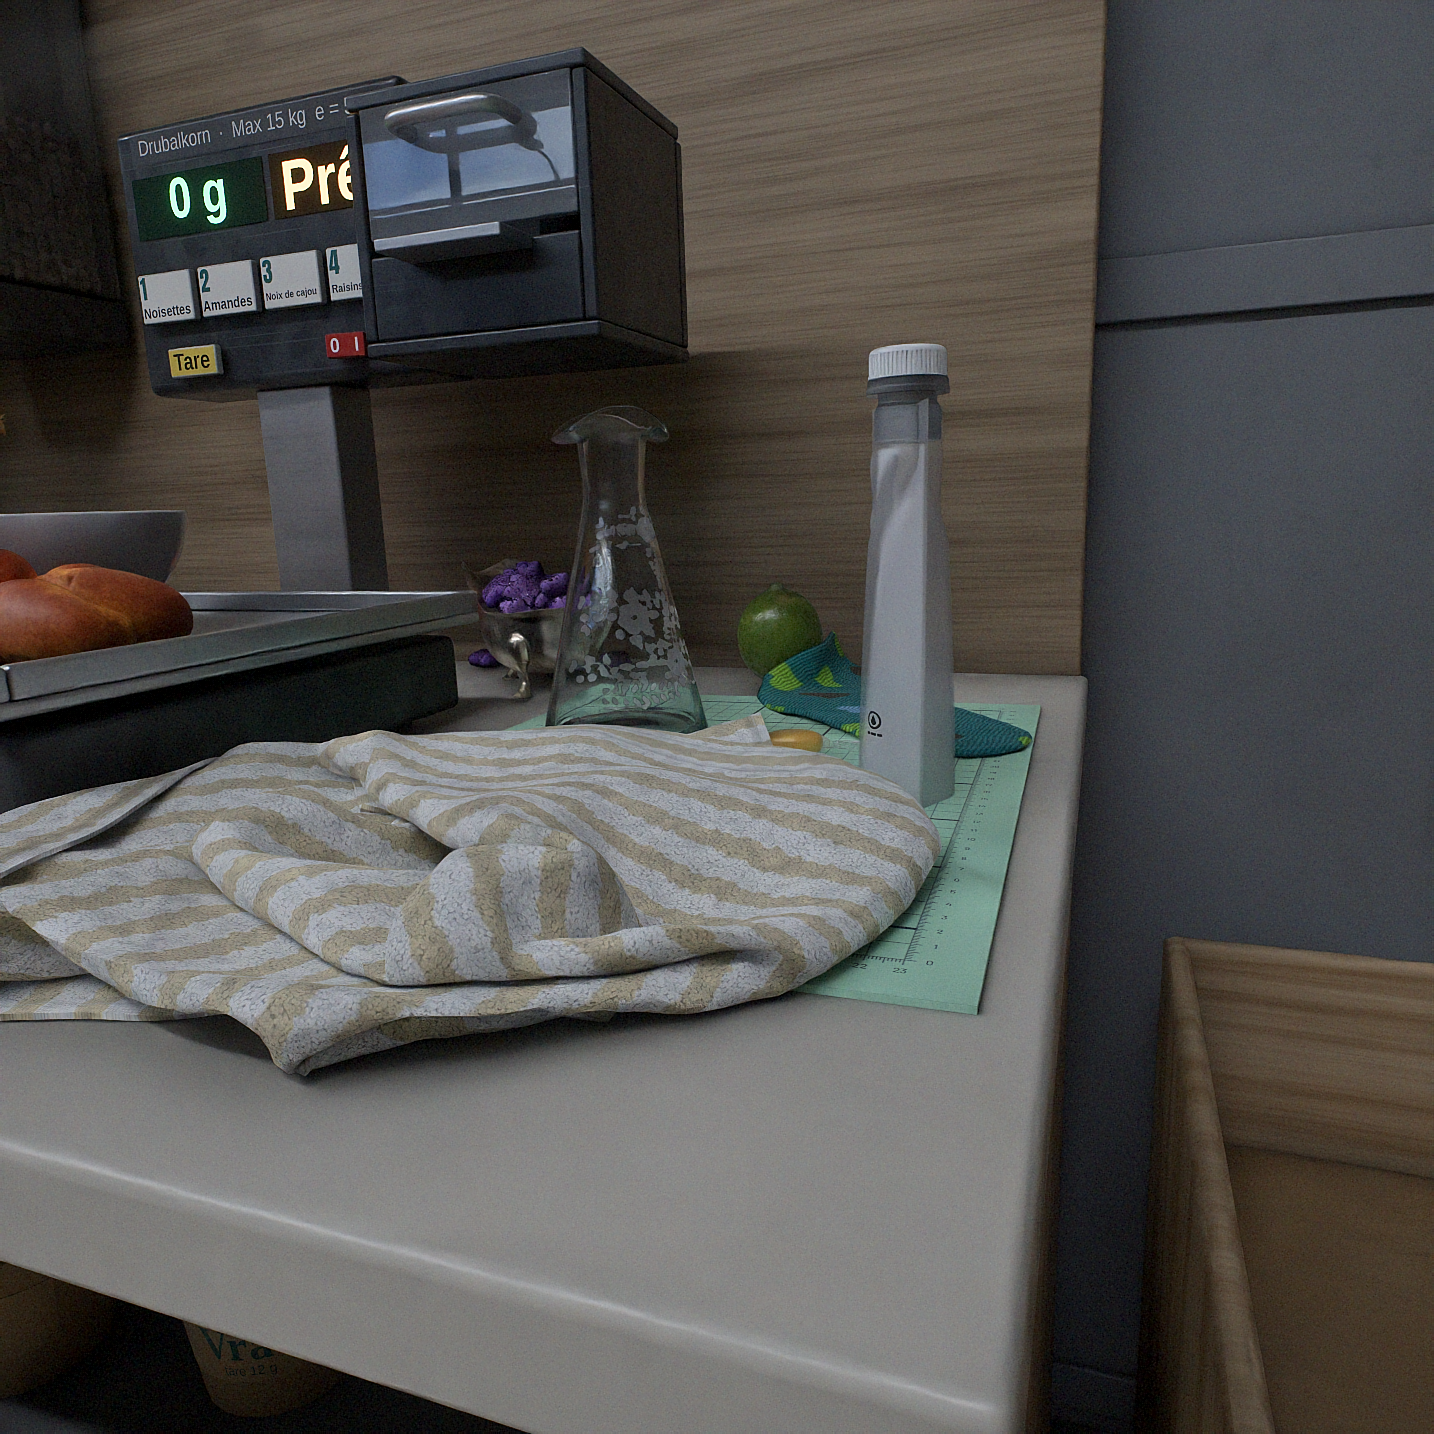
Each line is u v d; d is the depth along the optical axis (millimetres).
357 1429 530
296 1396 541
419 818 319
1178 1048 565
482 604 712
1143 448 696
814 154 660
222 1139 200
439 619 552
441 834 303
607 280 511
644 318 553
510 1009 220
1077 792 422
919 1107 202
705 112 679
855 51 639
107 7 826
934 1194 177
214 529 898
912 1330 148
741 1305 154
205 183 636
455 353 546
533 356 567
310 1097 213
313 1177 187
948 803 393
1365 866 701
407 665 543
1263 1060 683
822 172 661
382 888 259
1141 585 714
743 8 657
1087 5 592
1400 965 645
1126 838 753
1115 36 653
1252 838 723
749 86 666
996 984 252
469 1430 527
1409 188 617
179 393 681
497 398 775
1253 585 690
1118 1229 817
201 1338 527
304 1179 187
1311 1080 675
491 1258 166
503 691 684
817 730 525
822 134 656
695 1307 154
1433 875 688
